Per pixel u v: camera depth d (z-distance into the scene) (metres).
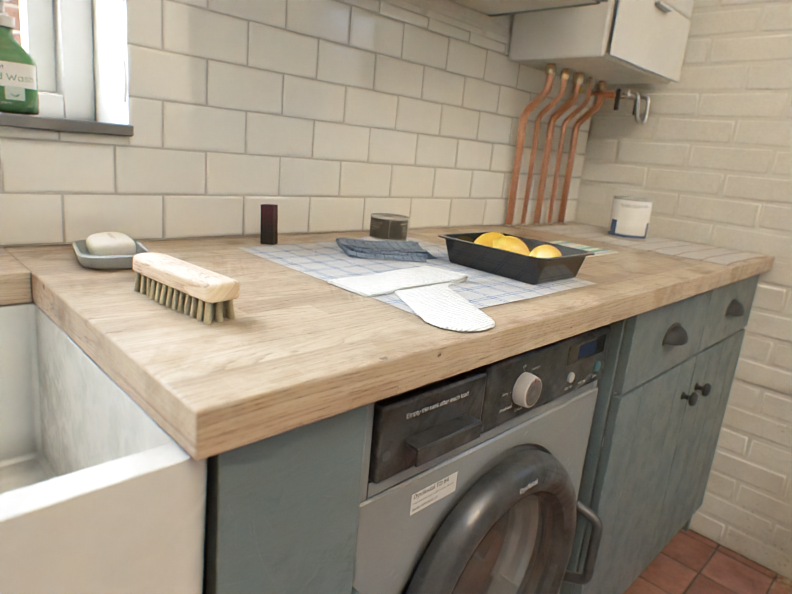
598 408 1.071
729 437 1.697
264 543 0.501
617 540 1.229
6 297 0.685
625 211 1.576
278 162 1.094
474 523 0.756
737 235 1.629
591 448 1.090
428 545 0.778
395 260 0.983
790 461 1.592
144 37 0.875
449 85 1.379
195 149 0.975
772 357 1.599
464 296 0.777
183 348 0.501
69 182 0.849
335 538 0.567
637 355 1.049
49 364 0.676
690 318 1.227
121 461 0.395
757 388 1.633
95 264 0.727
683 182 1.717
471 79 1.430
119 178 0.898
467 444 0.781
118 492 0.375
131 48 0.866
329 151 1.172
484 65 1.453
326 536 0.557
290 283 0.761
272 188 1.098
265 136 1.061
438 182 1.433
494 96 1.511
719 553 1.708
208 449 0.405
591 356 0.986
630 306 0.904
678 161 1.721
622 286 0.954
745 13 1.560
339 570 0.584
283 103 1.073
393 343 0.566
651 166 1.781
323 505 0.544
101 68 0.951
